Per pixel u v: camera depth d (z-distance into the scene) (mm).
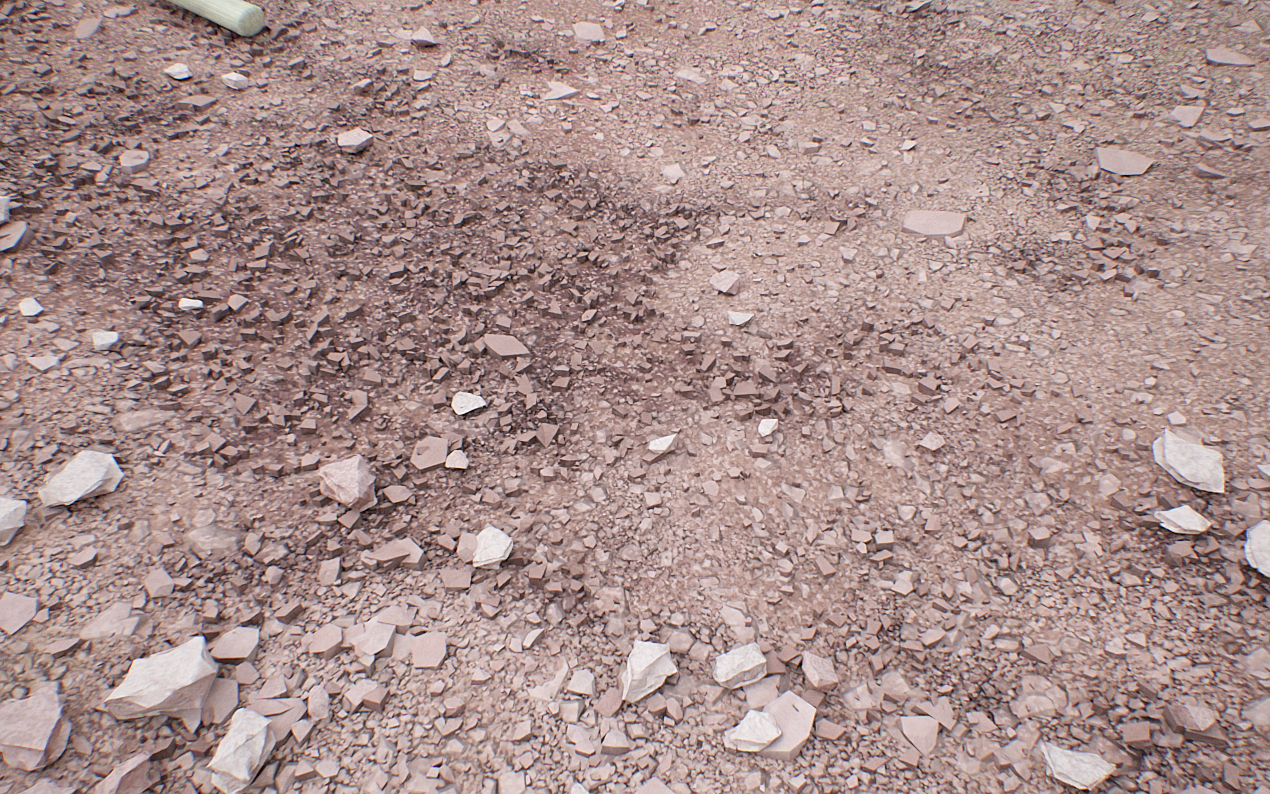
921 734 567
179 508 680
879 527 672
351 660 605
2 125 995
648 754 564
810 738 569
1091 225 888
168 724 579
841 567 649
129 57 1077
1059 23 1144
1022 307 818
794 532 669
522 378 758
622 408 739
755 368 776
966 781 556
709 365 771
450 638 610
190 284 841
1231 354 782
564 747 568
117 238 881
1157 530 671
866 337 800
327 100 1037
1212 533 666
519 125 1006
